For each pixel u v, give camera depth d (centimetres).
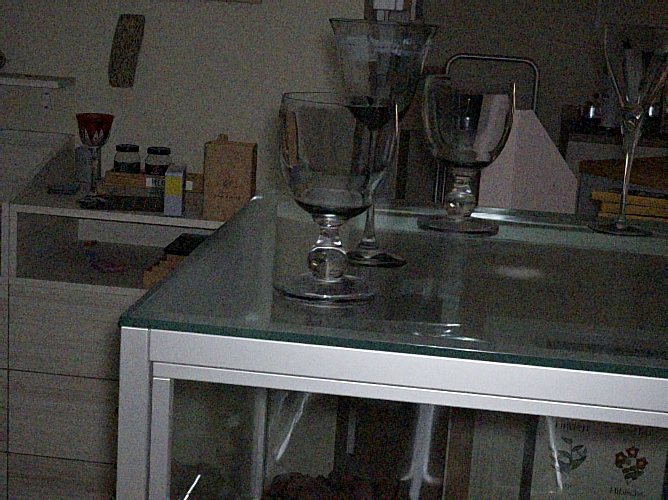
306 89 311.2
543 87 568.7
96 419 287.0
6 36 317.9
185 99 315.5
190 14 310.9
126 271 294.4
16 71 319.5
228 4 309.2
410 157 583.1
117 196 294.2
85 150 308.9
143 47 314.1
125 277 288.7
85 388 285.7
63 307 282.2
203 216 275.7
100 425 287.2
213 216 275.2
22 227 283.4
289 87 311.6
